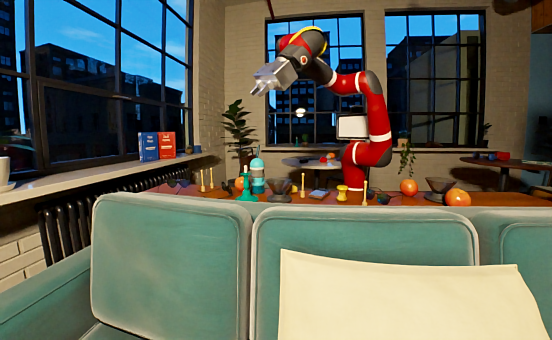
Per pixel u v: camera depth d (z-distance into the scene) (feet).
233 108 8.188
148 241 1.317
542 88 7.095
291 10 8.877
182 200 1.561
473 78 7.885
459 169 8.123
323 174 9.319
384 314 0.715
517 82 7.296
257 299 1.266
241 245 1.289
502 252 1.000
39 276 1.390
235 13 9.388
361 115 3.464
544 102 7.126
